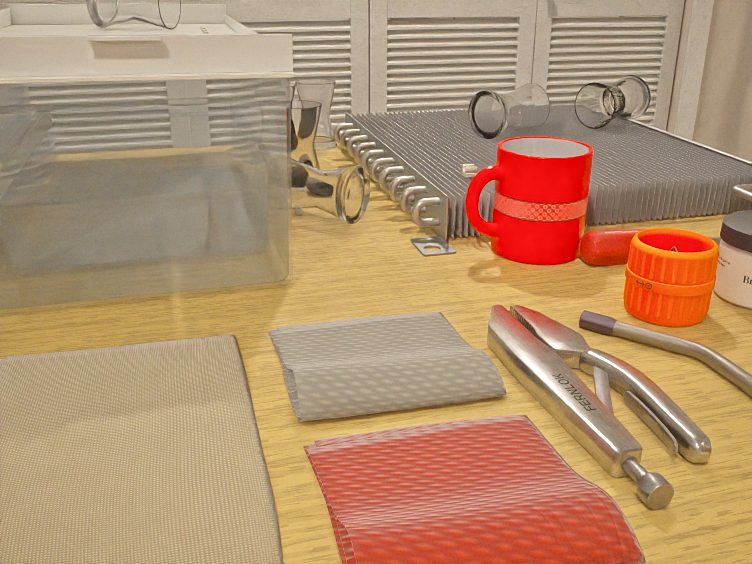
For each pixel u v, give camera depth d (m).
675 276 0.508
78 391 0.433
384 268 0.630
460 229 0.693
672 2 2.457
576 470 0.374
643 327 0.525
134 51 0.475
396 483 0.355
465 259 0.650
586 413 0.393
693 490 0.359
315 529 0.334
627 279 0.539
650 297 0.522
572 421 0.397
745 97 2.634
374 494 0.347
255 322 0.532
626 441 0.369
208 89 2.195
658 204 0.738
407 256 0.656
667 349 0.489
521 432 0.397
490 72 2.400
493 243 0.661
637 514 0.343
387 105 2.337
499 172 0.621
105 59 0.472
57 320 0.534
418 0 2.238
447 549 0.299
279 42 0.497
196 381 0.444
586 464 0.378
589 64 2.469
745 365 0.474
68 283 0.598
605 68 2.503
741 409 0.426
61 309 0.552
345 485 0.353
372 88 2.301
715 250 0.512
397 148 0.860
